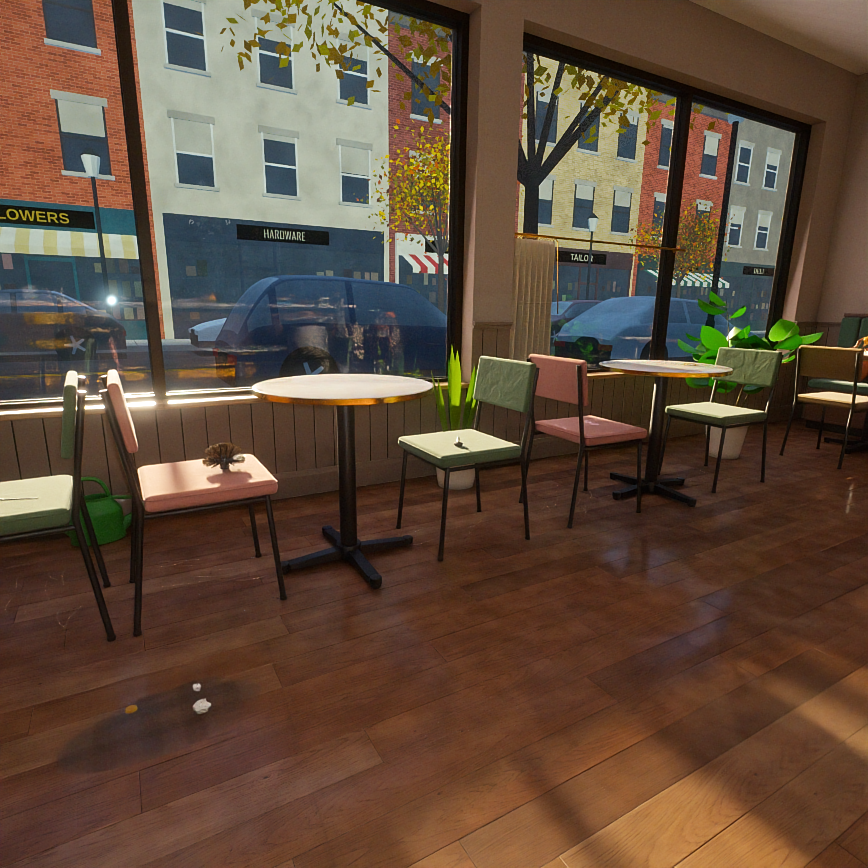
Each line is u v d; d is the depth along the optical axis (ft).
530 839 3.676
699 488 11.003
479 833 3.713
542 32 11.071
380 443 10.927
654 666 5.478
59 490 5.821
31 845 3.586
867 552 8.159
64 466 8.331
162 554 7.778
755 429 16.606
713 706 4.935
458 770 4.213
